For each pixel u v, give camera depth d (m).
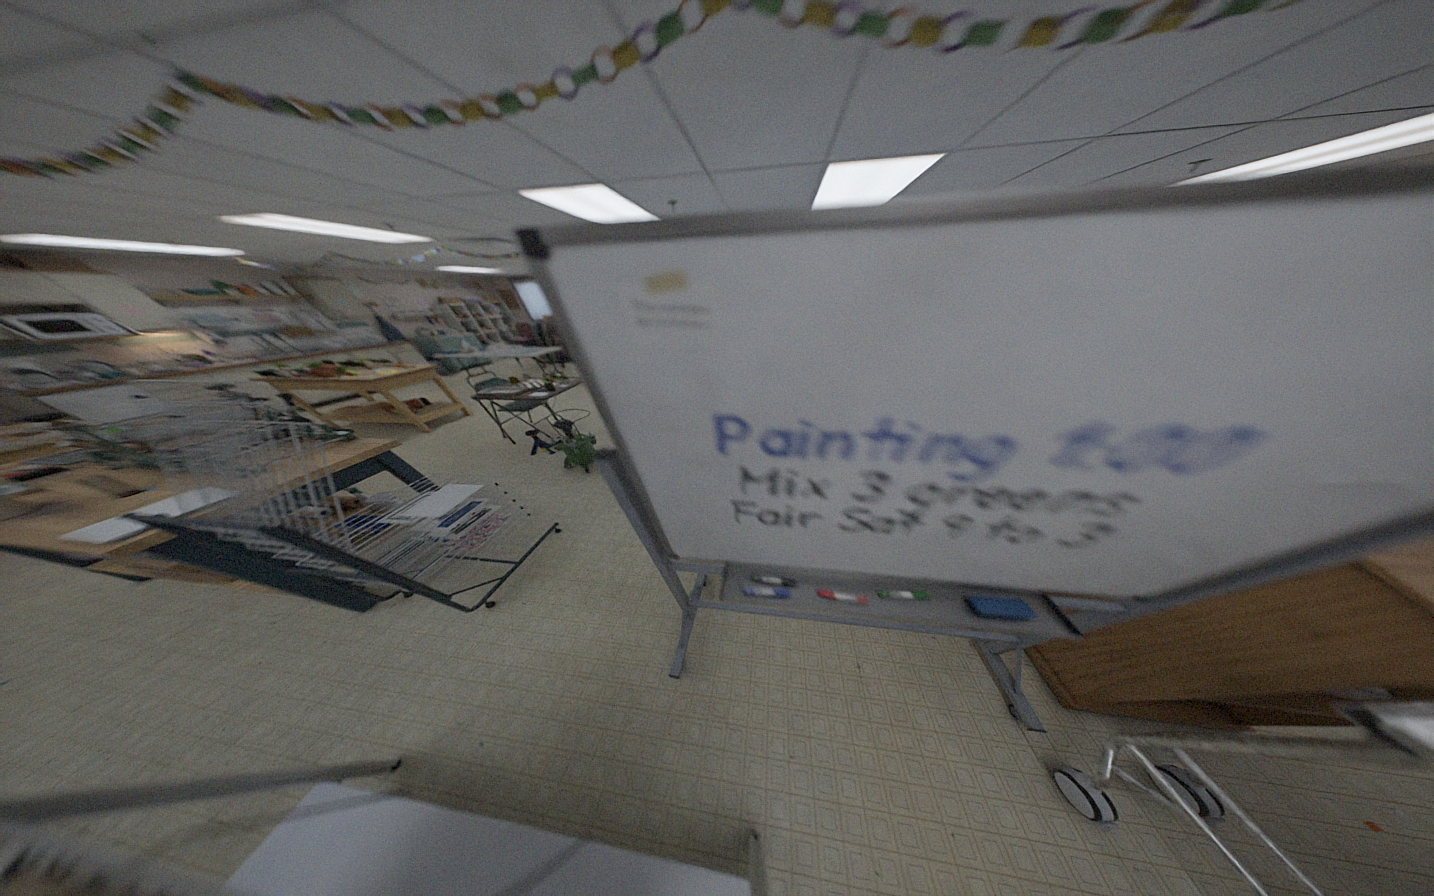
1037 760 0.890
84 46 0.663
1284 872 0.711
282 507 0.860
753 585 0.770
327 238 2.600
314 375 2.842
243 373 3.557
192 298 3.495
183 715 1.053
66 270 2.736
